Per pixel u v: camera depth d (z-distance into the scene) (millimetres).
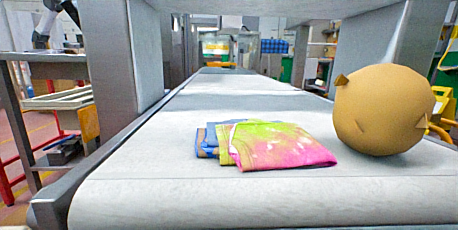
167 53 1608
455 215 238
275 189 237
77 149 1234
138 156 297
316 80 4902
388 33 521
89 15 442
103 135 526
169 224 217
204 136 368
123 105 505
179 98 722
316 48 4909
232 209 223
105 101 500
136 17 482
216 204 223
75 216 212
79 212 213
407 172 271
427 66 520
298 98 780
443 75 2397
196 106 610
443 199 241
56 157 1090
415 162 301
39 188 1146
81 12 439
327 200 232
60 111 506
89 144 326
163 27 1477
